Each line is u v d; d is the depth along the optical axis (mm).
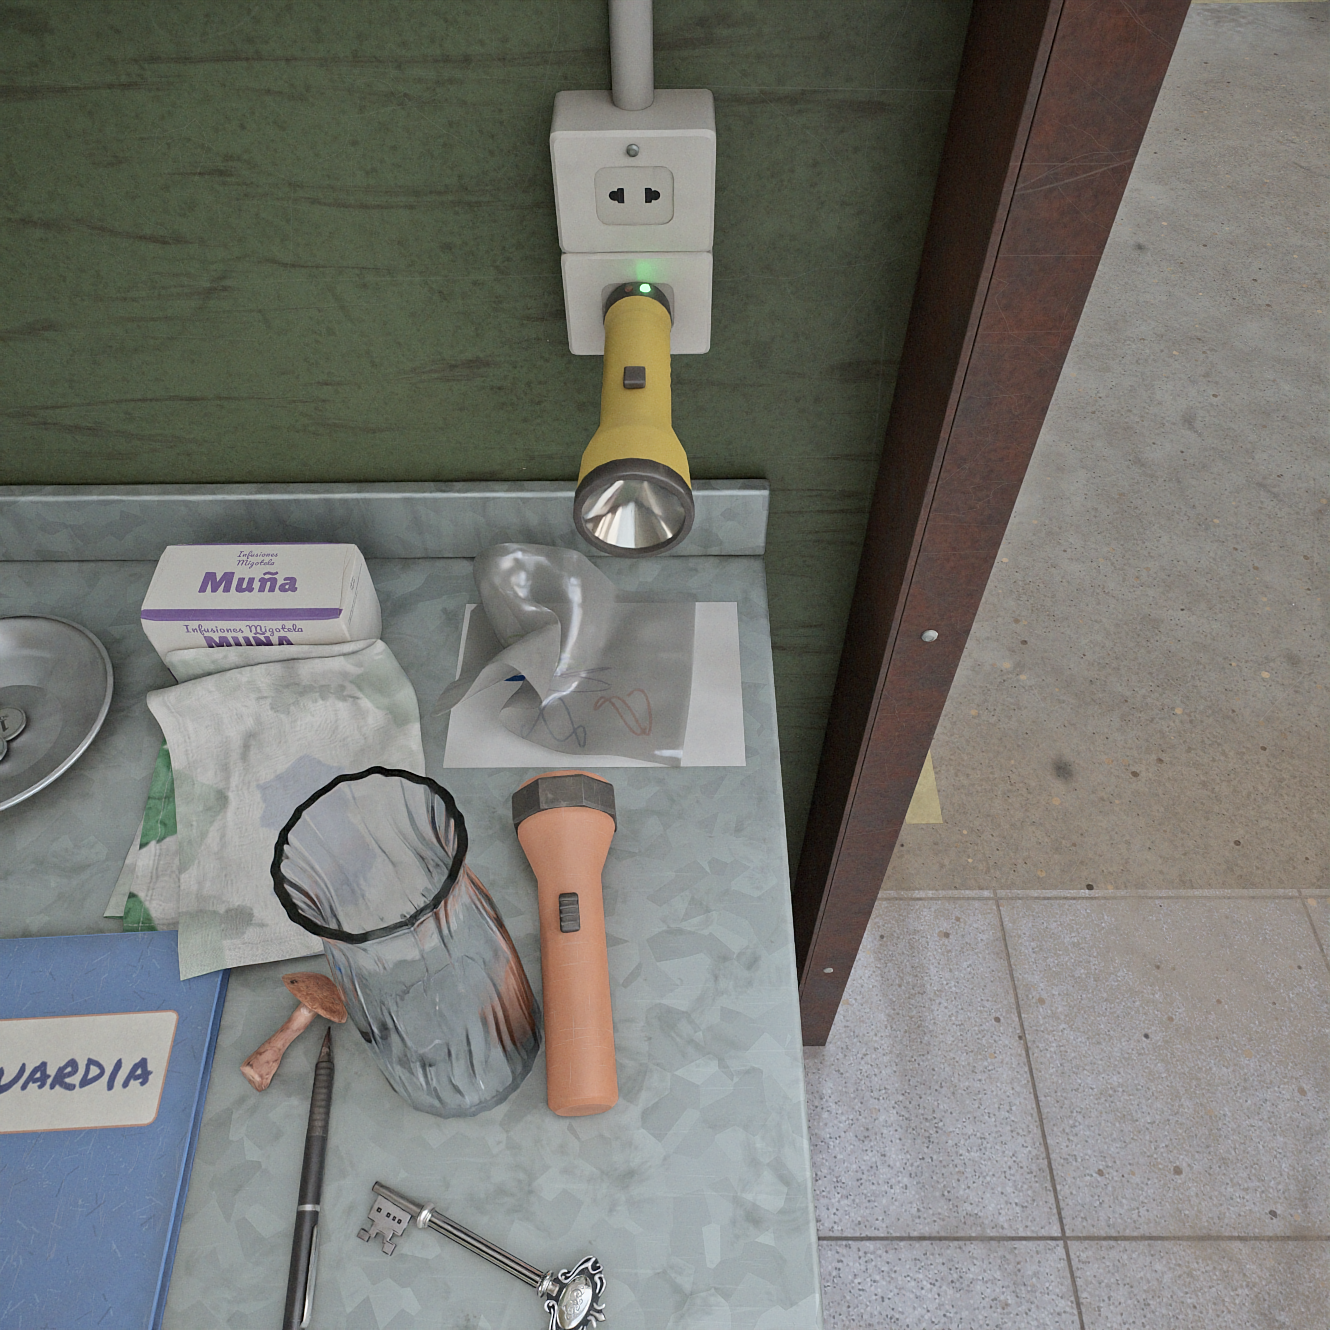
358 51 487
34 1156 489
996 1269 1155
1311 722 1571
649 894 580
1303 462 1902
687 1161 499
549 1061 502
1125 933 1380
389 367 627
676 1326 460
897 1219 1185
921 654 676
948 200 513
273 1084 523
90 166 530
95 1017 528
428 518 699
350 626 624
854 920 1002
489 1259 469
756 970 554
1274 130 2603
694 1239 480
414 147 522
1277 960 1356
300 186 538
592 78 496
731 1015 540
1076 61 391
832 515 723
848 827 857
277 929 558
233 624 612
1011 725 1575
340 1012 525
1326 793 1500
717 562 725
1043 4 382
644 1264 474
